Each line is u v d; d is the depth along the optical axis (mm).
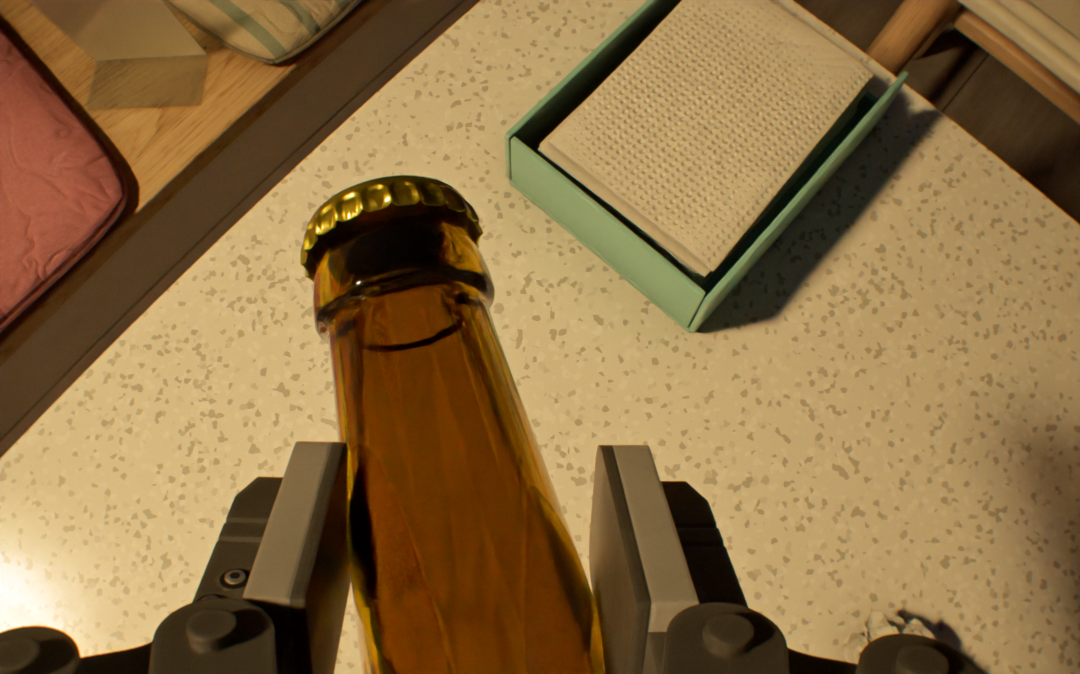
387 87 442
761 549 375
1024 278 405
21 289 711
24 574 380
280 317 410
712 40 402
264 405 399
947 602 365
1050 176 1229
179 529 385
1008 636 360
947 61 1287
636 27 409
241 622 92
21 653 84
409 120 437
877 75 437
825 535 375
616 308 407
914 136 427
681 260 377
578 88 407
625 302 407
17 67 765
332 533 118
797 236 414
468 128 434
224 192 858
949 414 388
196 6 780
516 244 417
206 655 87
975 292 403
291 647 98
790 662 95
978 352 395
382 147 433
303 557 104
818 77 395
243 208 904
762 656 89
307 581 100
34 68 778
